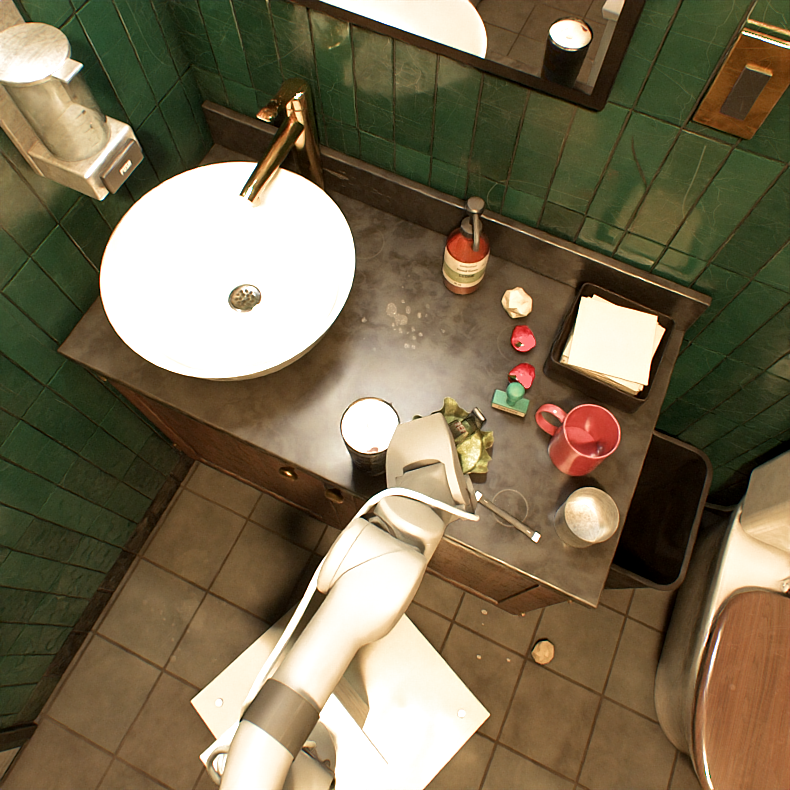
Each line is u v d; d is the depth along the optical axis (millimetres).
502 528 918
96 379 1160
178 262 1039
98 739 1455
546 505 933
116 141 817
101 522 1383
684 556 1243
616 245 981
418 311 1058
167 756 1446
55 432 1111
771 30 625
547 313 1062
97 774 1428
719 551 1305
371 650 1533
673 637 1511
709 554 1490
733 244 877
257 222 1068
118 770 1432
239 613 1571
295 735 381
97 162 803
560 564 900
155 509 1607
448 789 1434
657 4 651
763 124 711
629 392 975
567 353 977
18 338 942
